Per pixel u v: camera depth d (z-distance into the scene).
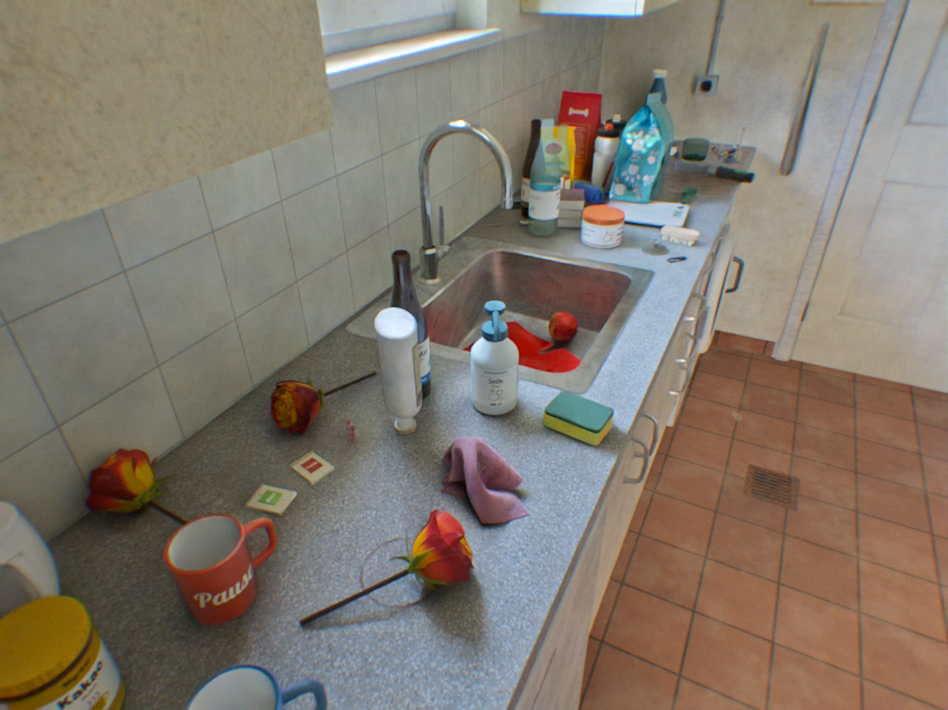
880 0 2.014
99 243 0.775
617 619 1.699
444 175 1.512
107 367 0.824
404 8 1.322
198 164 0.487
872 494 2.073
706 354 2.791
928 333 2.439
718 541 1.916
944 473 2.151
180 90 0.459
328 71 1.035
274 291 1.073
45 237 0.717
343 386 1.044
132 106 0.430
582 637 1.053
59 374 0.769
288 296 1.108
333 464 0.918
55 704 0.553
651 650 1.625
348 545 0.793
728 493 2.083
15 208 0.380
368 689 0.639
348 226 1.217
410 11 1.343
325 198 1.135
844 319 2.554
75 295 0.763
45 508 0.795
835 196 2.334
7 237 0.380
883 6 2.023
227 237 0.952
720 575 1.814
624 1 1.547
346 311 1.278
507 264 1.577
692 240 1.555
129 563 0.777
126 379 0.854
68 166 0.401
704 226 1.675
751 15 2.188
